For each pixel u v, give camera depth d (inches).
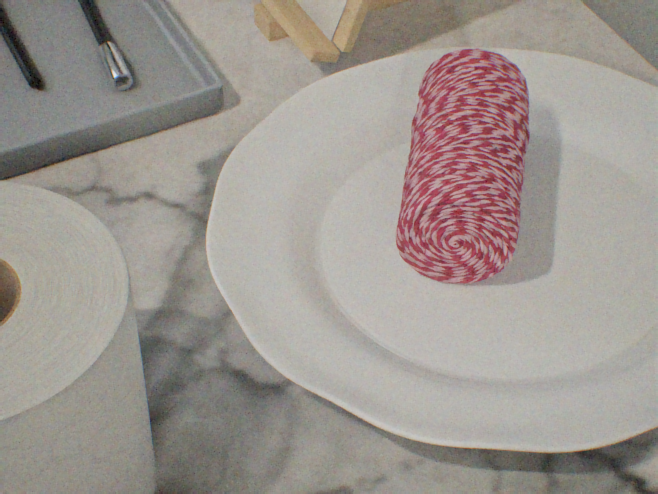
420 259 22.69
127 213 24.68
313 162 24.75
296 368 21.10
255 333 21.55
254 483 20.64
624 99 25.81
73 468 17.80
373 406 20.64
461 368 21.79
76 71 27.25
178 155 25.77
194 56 27.07
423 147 22.96
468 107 23.21
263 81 27.31
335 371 21.23
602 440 20.12
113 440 18.31
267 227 23.50
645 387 21.08
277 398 21.77
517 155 23.09
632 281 23.11
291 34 27.27
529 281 23.10
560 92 26.04
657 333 22.23
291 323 21.95
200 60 26.80
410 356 21.96
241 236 23.25
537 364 21.85
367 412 20.46
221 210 23.51
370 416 20.39
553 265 23.37
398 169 25.03
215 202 23.57
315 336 21.79
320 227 23.98
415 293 22.90
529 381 21.58
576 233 23.91
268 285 22.53
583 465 20.90
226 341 22.59
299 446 21.12
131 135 25.93
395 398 20.88
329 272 23.23
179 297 23.26
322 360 21.39
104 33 27.61
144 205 24.82
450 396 20.99
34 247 18.51
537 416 20.67
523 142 23.67
